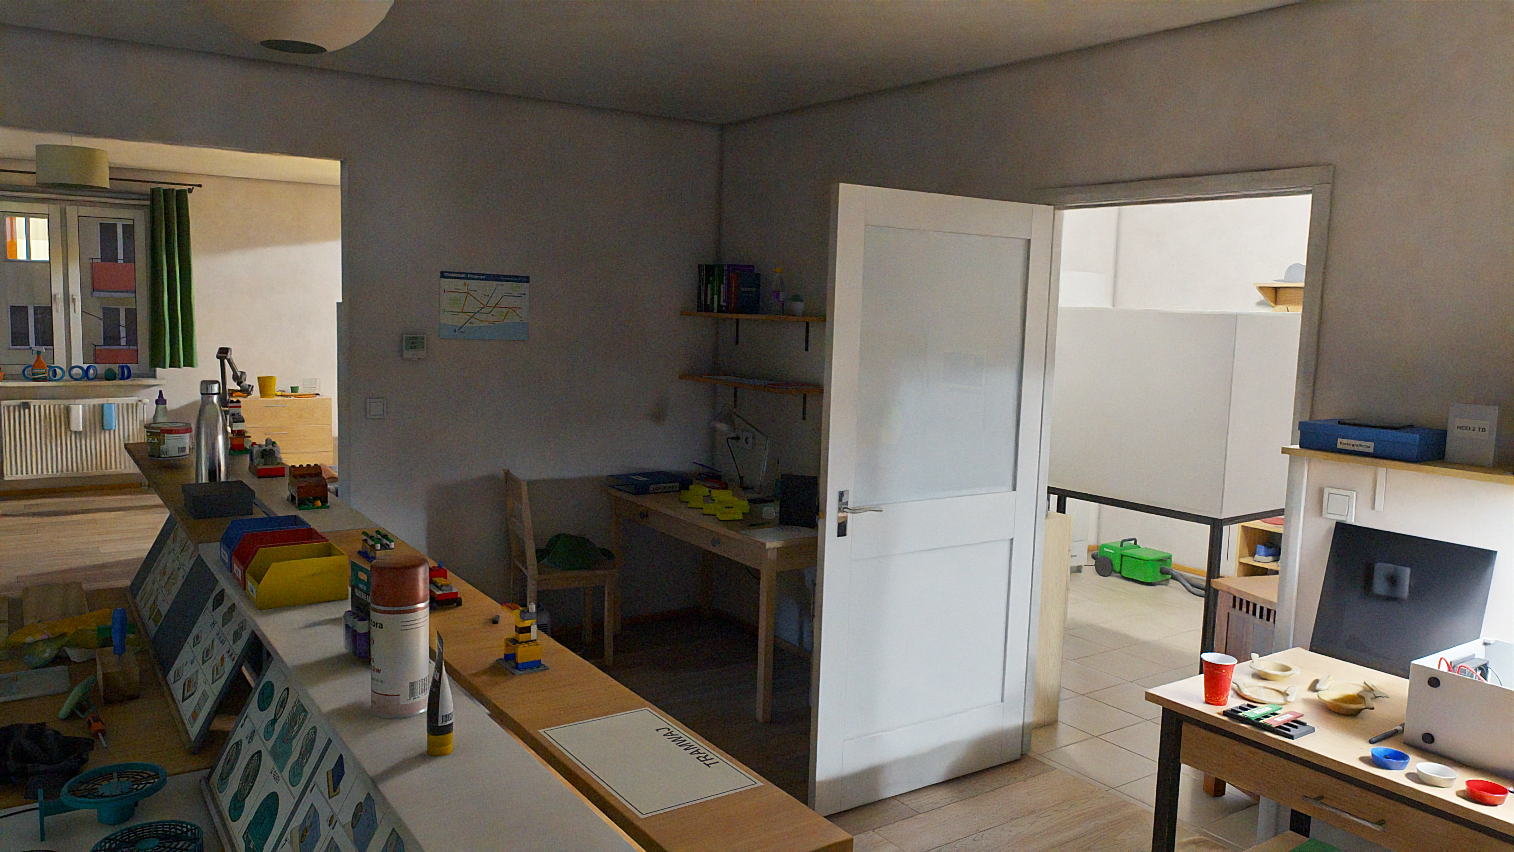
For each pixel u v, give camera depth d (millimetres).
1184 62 3368
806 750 4049
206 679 2275
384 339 4686
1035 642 4065
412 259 4717
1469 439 2641
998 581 3870
